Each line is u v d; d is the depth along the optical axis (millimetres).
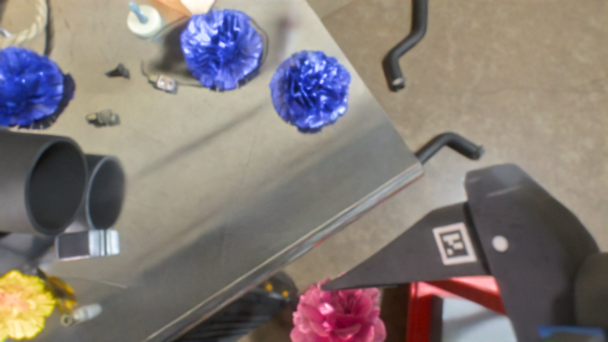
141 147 461
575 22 1448
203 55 459
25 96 447
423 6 1421
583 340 116
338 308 295
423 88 1411
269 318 1209
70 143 417
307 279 1301
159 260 438
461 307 1041
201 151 460
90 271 437
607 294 140
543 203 172
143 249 441
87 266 438
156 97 472
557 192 1340
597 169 1352
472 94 1405
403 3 1471
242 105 469
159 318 428
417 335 1125
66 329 427
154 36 486
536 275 165
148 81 464
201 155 459
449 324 1034
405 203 1340
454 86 1411
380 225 1328
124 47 484
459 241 197
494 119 1388
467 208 197
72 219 430
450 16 1459
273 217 445
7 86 437
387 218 1332
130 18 480
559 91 1403
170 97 472
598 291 143
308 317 305
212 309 433
